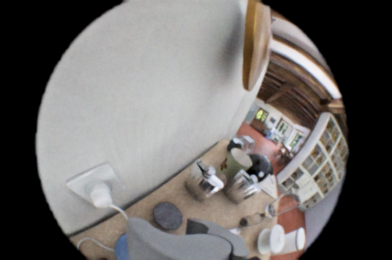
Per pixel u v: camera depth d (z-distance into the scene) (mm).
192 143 281
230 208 234
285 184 1501
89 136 53
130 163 125
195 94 154
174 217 160
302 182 974
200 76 131
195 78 127
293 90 1216
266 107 5728
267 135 6140
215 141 550
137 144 119
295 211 912
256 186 195
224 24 60
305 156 932
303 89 687
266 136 5898
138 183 171
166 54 68
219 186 174
